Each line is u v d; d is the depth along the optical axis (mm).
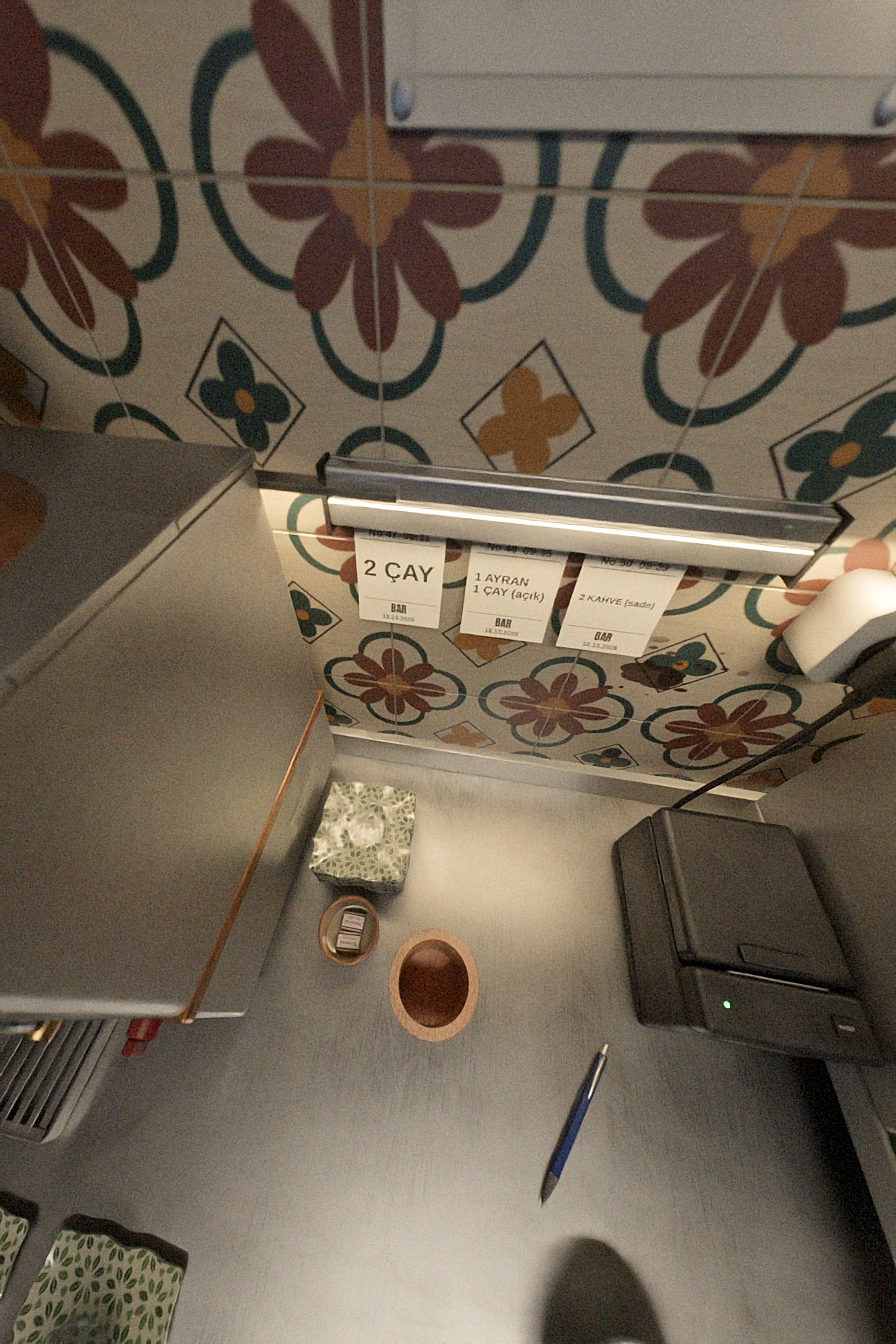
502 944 490
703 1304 332
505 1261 343
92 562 187
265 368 271
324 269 229
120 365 284
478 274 220
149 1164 372
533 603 365
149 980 247
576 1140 389
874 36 152
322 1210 358
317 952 479
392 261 222
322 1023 438
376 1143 384
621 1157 382
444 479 287
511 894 525
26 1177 365
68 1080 392
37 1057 399
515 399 261
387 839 506
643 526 288
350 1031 435
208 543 243
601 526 294
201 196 215
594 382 248
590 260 210
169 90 191
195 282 243
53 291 257
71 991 191
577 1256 346
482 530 310
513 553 336
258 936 403
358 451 302
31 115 203
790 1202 368
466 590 366
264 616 323
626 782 575
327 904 512
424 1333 320
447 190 201
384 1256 343
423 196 203
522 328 234
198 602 242
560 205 198
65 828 176
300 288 237
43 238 239
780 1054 433
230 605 274
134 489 234
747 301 213
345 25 170
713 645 385
